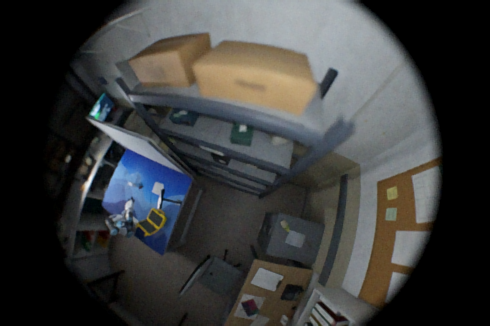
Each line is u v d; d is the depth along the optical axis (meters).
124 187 1.276
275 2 0.259
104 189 1.427
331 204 1.248
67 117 1.642
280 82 0.324
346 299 0.390
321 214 1.373
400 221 0.377
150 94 0.480
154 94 0.478
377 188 0.657
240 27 0.409
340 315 0.306
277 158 0.778
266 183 1.109
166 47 0.343
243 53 0.356
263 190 1.465
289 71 0.315
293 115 0.424
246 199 2.005
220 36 0.474
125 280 1.293
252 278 0.985
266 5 0.281
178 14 0.355
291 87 0.328
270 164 0.765
